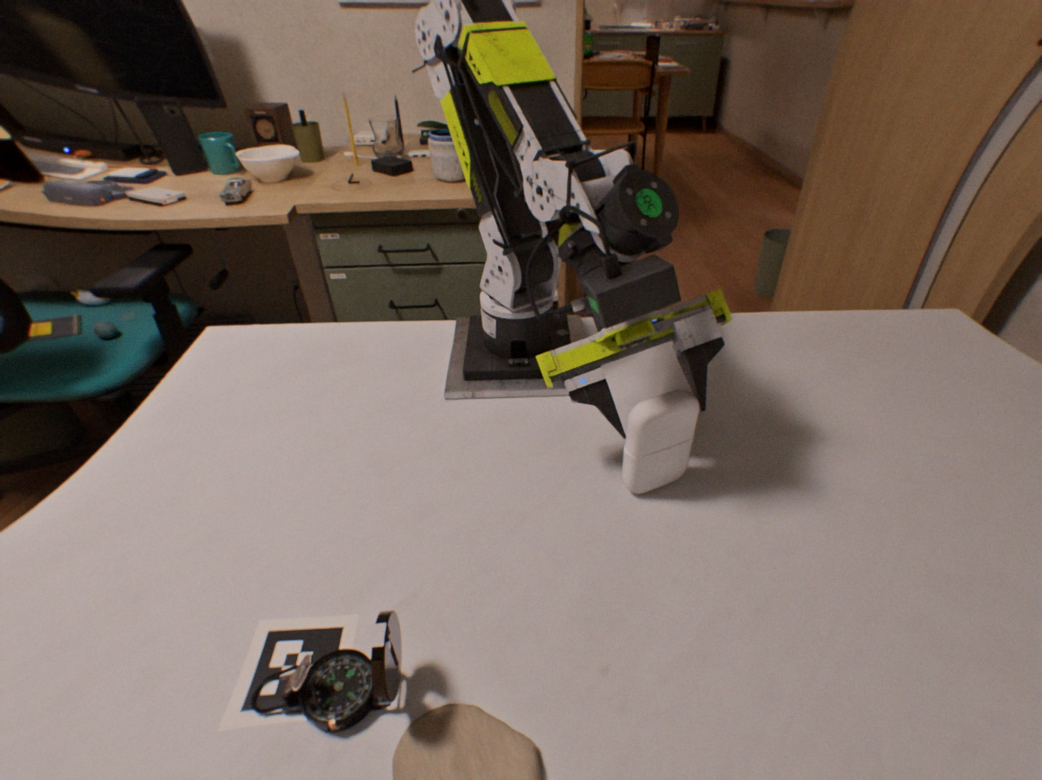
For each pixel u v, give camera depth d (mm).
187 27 1315
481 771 364
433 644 439
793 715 395
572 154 528
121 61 1352
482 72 533
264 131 1512
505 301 667
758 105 4154
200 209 1229
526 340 697
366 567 495
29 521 542
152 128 1371
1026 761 389
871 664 425
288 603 466
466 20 532
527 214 642
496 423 652
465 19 532
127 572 491
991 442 626
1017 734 399
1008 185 1179
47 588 485
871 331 819
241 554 506
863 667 423
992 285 1217
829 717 394
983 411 670
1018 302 1283
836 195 1754
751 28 4188
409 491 567
